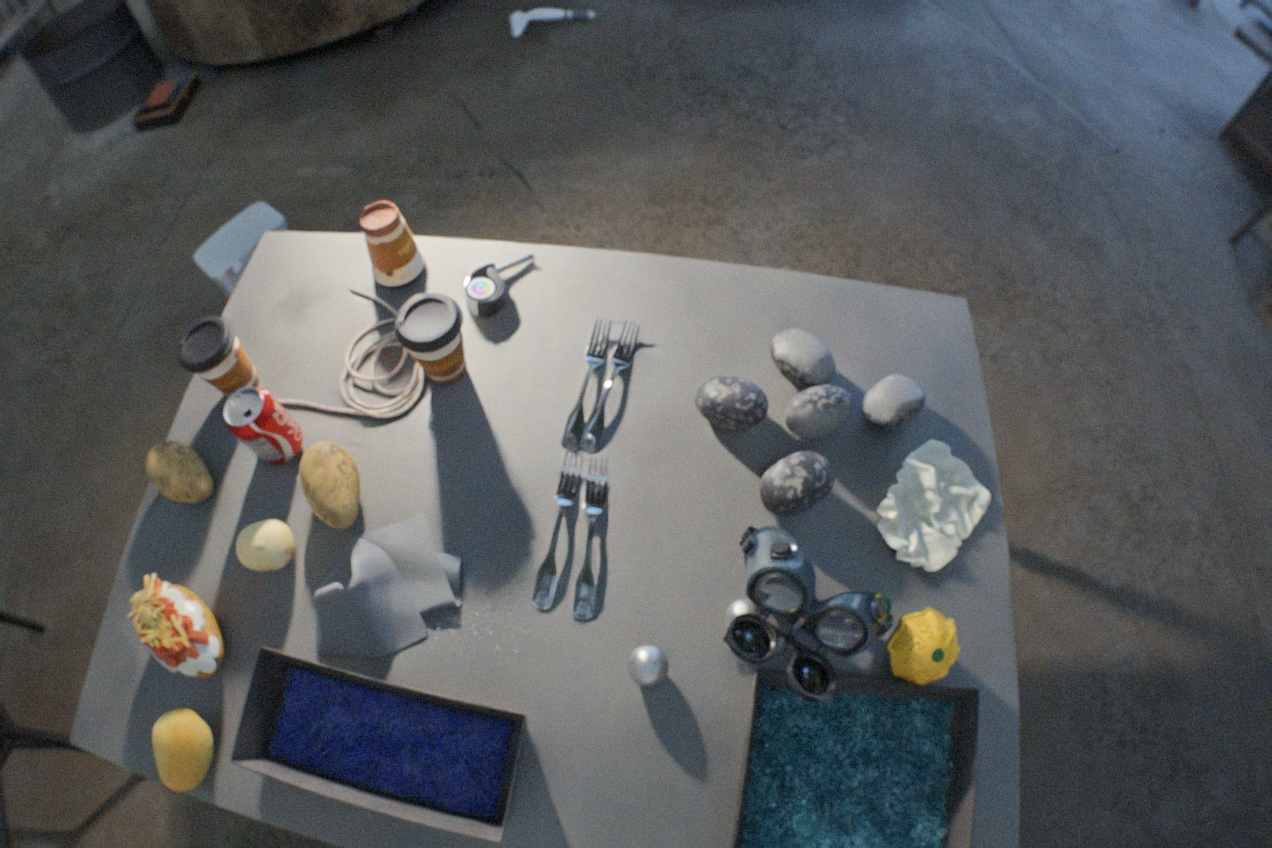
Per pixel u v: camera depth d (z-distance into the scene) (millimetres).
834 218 1907
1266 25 3517
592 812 567
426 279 883
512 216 1891
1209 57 2903
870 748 588
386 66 2334
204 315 1722
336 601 635
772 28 2487
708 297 869
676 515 720
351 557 681
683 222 1881
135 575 666
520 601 672
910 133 2148
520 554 697
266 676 588
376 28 2423
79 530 1385
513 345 829
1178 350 1702
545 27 2458
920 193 1984
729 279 885
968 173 2053
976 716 570
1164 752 1123
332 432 766
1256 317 1791
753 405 727
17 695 1159
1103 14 2967
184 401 786
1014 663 628
